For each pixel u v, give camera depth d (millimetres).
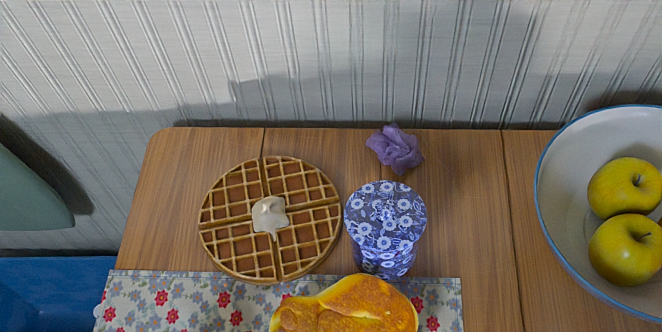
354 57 721
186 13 672
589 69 720
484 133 781
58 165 971
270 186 738
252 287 680
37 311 1461
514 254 689
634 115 695
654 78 729
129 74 767
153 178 768
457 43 693
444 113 807
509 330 642
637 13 642
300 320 605
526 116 805
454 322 647
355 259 668
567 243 669
